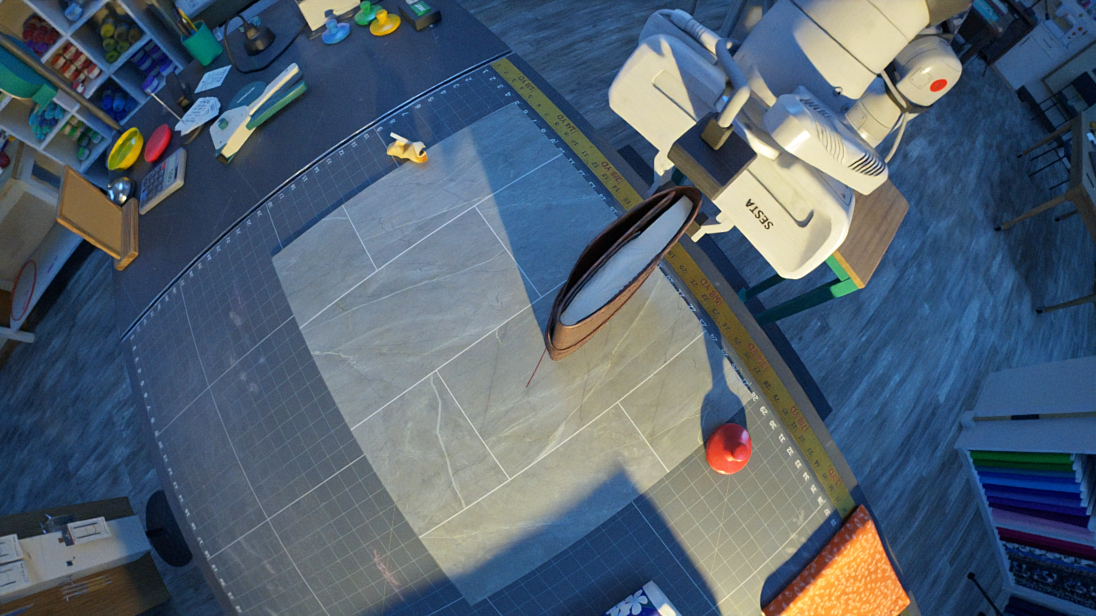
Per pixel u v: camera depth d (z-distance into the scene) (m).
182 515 0.401
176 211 0.527
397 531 0.420
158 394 0.446
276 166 0.544
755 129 0.197
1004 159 1.830
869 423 1.331
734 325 0.489
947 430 1.309
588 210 0.522
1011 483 0.966
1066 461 0.675
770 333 1.416
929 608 1.070
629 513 0.431
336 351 0.470
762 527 0.423
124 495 1.161
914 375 1.382
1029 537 0.872
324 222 0.515
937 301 1.478
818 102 0.149
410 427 0.450
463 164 0.538
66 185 0.344
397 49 0.608
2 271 1.151
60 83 0.361
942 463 1.269
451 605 0.397
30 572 0.430
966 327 1.445
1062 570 0.697
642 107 0.247
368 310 0.484
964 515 1.188
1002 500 1.035
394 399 0.457
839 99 0.148
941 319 1.454
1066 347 1.420
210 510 0.408
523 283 0.496
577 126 0.561
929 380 1.375
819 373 1.386
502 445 0.447
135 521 0.946
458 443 0.447
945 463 1.268
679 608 0.398
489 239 0.510
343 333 0.476
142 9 0.978
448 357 0.472
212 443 0.434
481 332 0.480
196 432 0.436
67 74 0.883
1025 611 0.818
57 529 0.608
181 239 0.513
